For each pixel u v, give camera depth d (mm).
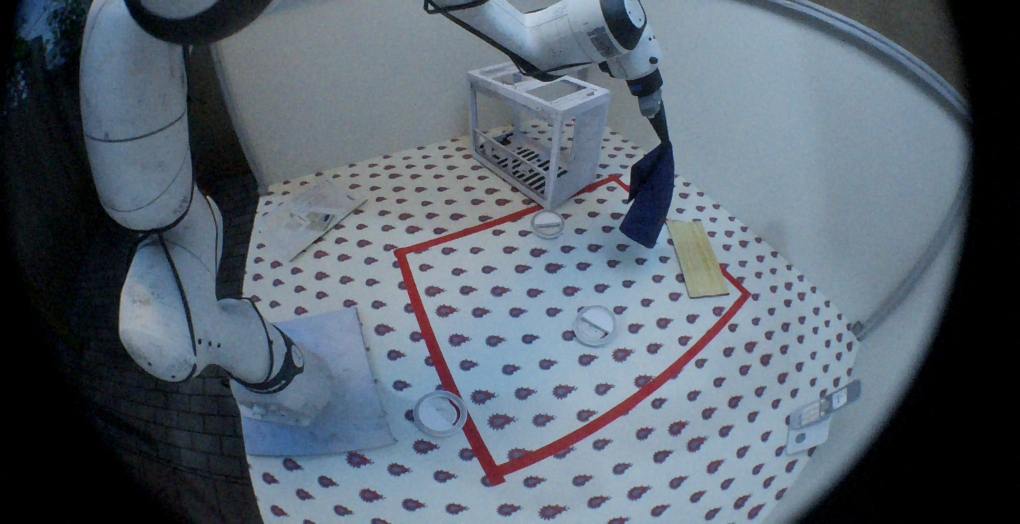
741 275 527
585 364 436
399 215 789
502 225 753
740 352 369
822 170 413
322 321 494
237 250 1463
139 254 149
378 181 916
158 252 164
